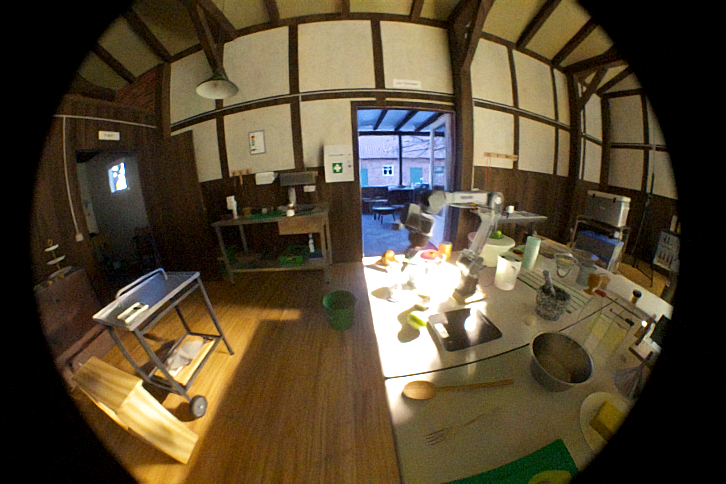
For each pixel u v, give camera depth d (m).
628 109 1.306
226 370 1.080
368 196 6.739
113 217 2.351
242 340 1.379
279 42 1.780
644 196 1.463
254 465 0.538
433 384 0.382
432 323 0.580
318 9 1.592
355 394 0.976
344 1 1.449
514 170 2.453
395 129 6.127
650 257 1.382
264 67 1.890
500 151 2.358
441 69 1.977
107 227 2.399
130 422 0.297
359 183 2.455
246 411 0.821
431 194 0.556
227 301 1.909
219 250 2.324
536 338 0.382
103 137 1.064
